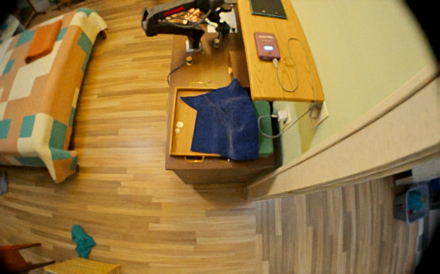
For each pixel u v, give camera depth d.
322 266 1.546
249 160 0.932
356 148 0.381
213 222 1.668
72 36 1.516
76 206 1.662
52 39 1.416
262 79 0.541
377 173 0.363
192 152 0.932
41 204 1.642
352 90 0.402
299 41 0.585
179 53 1.083
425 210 1.432
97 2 2.431
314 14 0.509
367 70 0.336
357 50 0.356
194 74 1.046
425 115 0.186
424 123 0.189
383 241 1.578
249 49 0.569
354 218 1.664
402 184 1.679
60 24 1.510
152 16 0.735
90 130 1.863
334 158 0.473
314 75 0.552
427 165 0.979
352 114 0.412
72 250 1.541
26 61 1.375
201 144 0.938
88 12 1.658
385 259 1.513
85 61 1.778
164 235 1.630
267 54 0.546
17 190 1.659
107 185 1.728
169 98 1.007
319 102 0.543
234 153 0.858
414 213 1.577
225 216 1.683
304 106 0.676
